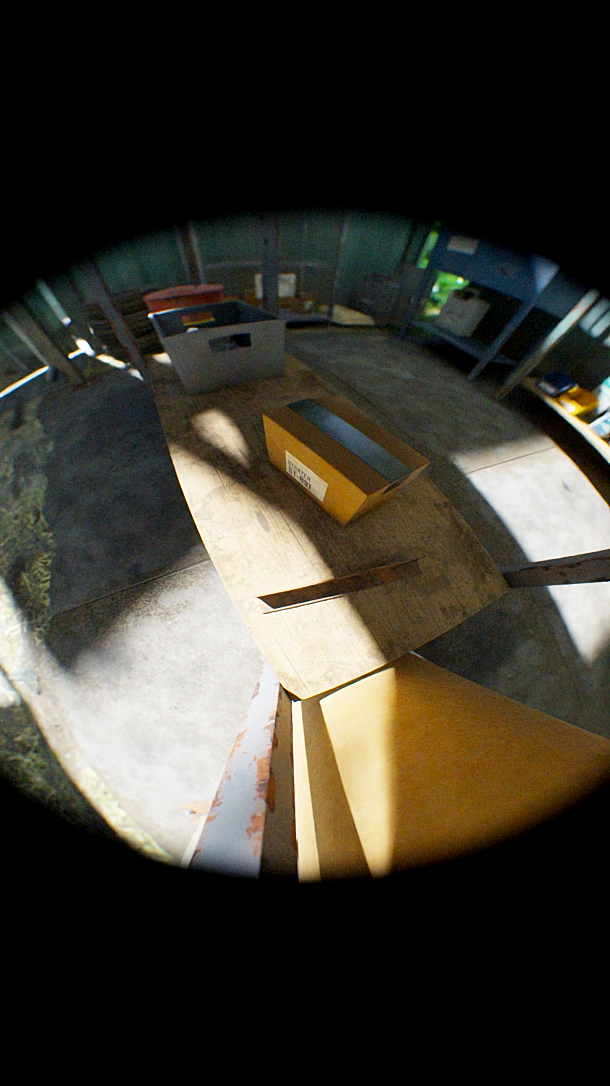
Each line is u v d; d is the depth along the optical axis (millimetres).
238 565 376
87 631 488
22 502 598
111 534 591
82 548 567
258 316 449
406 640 352
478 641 560
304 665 328
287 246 762
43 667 430
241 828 67
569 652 555
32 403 811
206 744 416
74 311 718
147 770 363
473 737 141
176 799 335
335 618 358
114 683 448
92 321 705
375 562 396
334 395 557
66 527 584
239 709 462
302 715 345
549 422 1047
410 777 119
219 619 540
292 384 565
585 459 958
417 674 319
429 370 1078
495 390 1095
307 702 372
